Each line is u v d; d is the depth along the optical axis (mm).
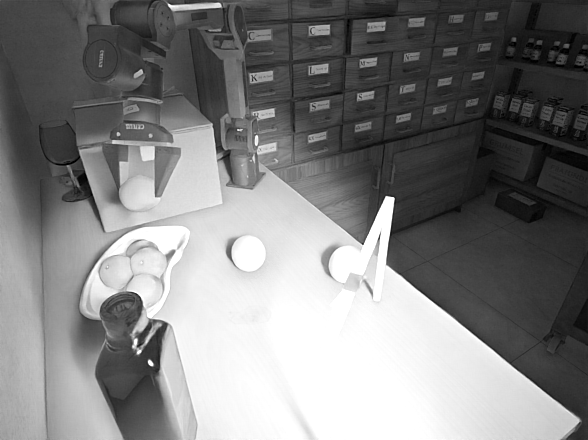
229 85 902
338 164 1669
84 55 501
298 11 1295
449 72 1797
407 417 487
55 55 1303
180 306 656
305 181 1613
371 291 683
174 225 873
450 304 1723
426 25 1602
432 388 521
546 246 2084
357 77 1540
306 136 1541
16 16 1209
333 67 1463
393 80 1643
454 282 1846
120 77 503
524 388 520
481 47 1830
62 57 1316
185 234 774
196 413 495
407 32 1568
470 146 2102
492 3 1739
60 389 525
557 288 1804
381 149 1763
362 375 539
